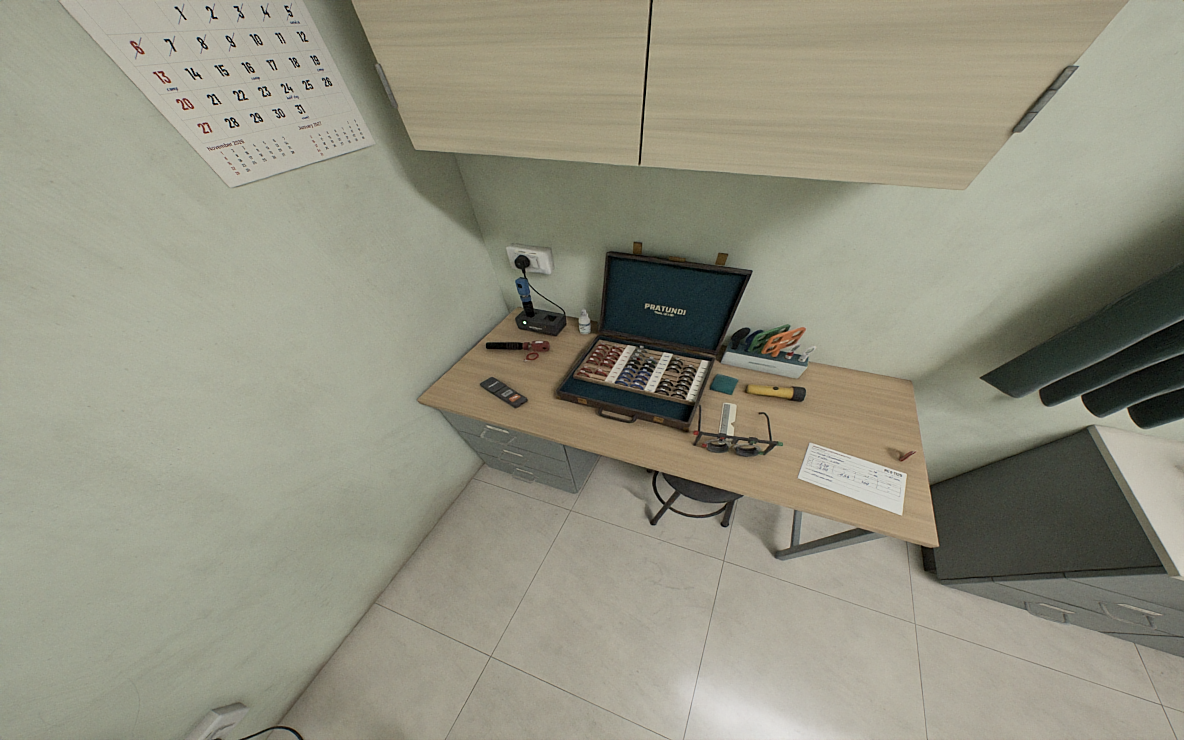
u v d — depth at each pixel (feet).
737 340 3.300
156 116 1.503
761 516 4.767
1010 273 2.338
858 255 2.553
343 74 2.039
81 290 1.492
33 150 1.286
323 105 1.992
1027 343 2.692
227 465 2.235
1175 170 1.739
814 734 3.336
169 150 1.568
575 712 3.481
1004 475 3.728
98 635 1.962
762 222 2.576
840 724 3.378
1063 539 2.993
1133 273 2.129
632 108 1.568
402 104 1.885
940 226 2.245
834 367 3.471
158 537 2.047
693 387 3.208
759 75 1.348
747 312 3.296
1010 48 1.112
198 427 2.028
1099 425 3.073
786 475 2.690
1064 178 1.886
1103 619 3.320
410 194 2.690
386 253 2.689
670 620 3.984
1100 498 2.857
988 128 1.271
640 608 4.071
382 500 3.654
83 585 1.832
